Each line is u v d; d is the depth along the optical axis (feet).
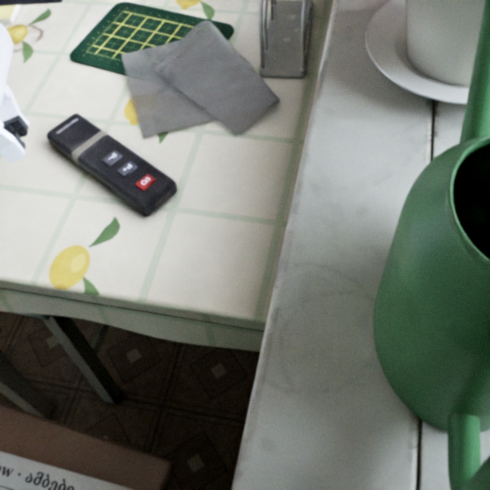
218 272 1.727
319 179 1.396
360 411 1.070
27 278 1.764
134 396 4.079
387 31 1.628
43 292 1.785
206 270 1.734
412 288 0.853
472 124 1.168
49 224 1.878
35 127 2.146
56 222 1.881
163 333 1.814
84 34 2.454
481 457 1.009
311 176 1.403
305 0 2.019
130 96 2.207
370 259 1.256
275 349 1.152
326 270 1.248
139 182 1.856
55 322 3.178
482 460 1.006
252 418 1.079
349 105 1.534
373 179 1.384
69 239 1.837
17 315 4.522
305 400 1.089
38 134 2.123
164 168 1.982
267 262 1.735
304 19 2.036
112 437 3.923
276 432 1.059
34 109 2.204
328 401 1.085
